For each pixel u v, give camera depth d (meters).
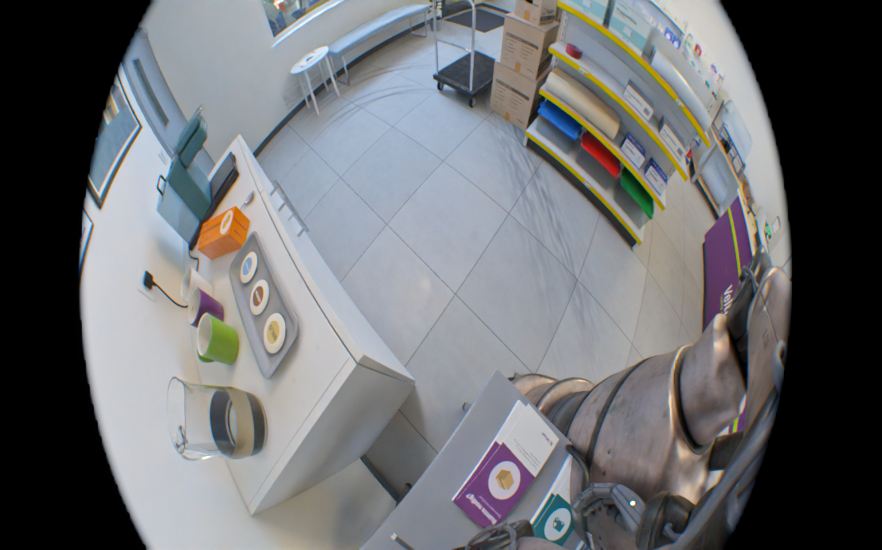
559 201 1.506
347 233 1.484
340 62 2.162
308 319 0.405
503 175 1.588
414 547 0.327
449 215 1.489
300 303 0.416
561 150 1.495
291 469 0.344
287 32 1.441
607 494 0.183
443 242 1.427
